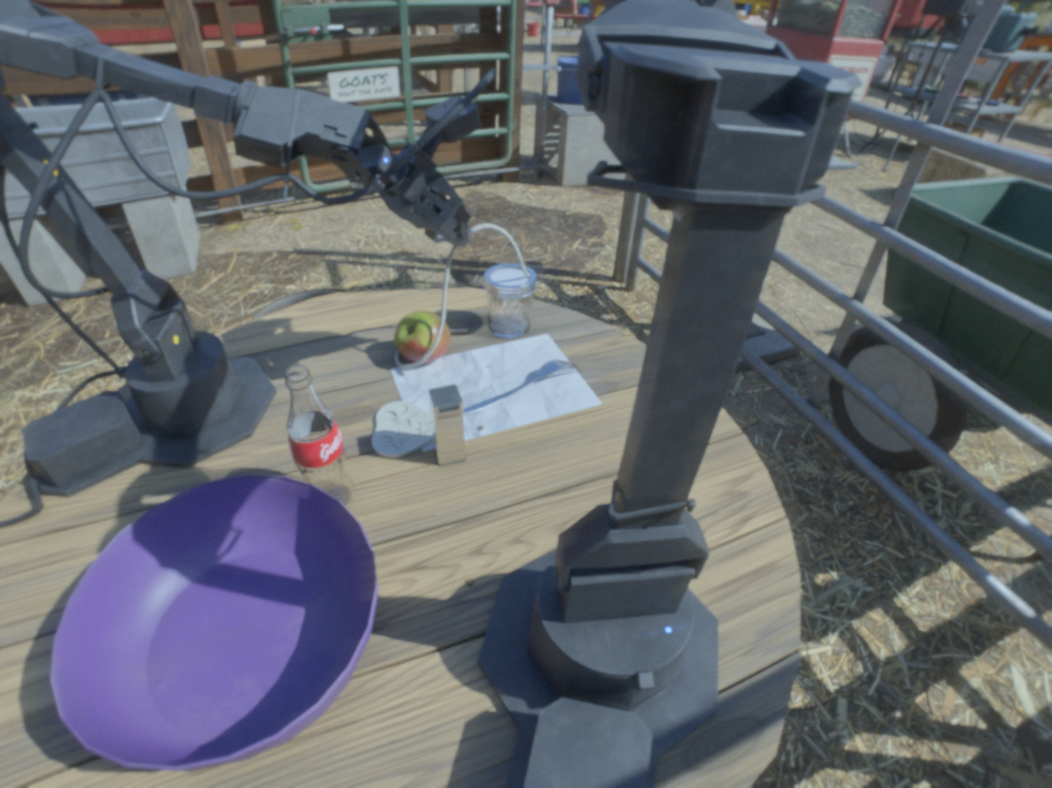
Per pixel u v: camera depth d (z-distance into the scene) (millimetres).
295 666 449
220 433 646
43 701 412
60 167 488
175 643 454
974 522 1365
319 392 724
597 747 368
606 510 356
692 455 304
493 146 3002
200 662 444
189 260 2172
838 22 1182
